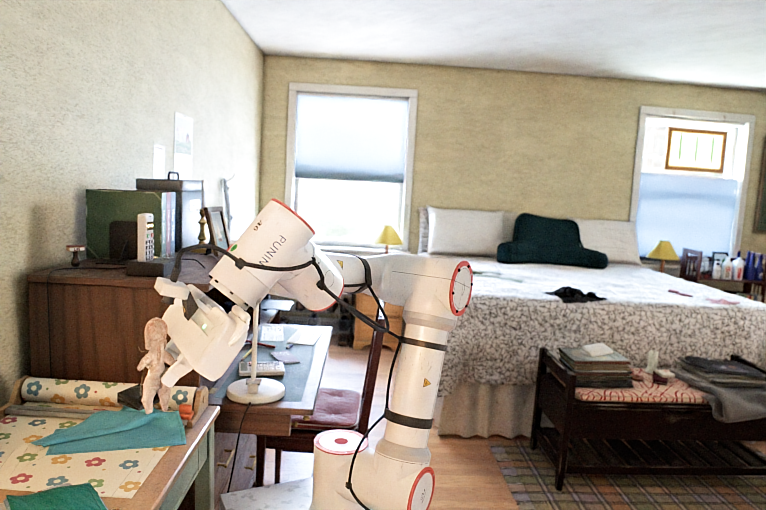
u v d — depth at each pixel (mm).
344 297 5102
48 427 1281
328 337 2279
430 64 4854
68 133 1710
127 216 1786
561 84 4904
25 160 1493
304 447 2046
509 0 3090
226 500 1311
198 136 3072
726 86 4879
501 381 2998
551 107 4928
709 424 2540
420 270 1152
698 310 3040
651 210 5096
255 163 4714
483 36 3862
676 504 2467
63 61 1651
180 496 1222
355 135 4941
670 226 5116
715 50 3764
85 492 1012
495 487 2580
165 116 2547
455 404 3084
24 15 1438
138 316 1496
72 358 1506
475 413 3091
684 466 2576
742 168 5043
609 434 2532
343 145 4947
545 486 2592
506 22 3504
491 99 4906
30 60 1482
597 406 2508
